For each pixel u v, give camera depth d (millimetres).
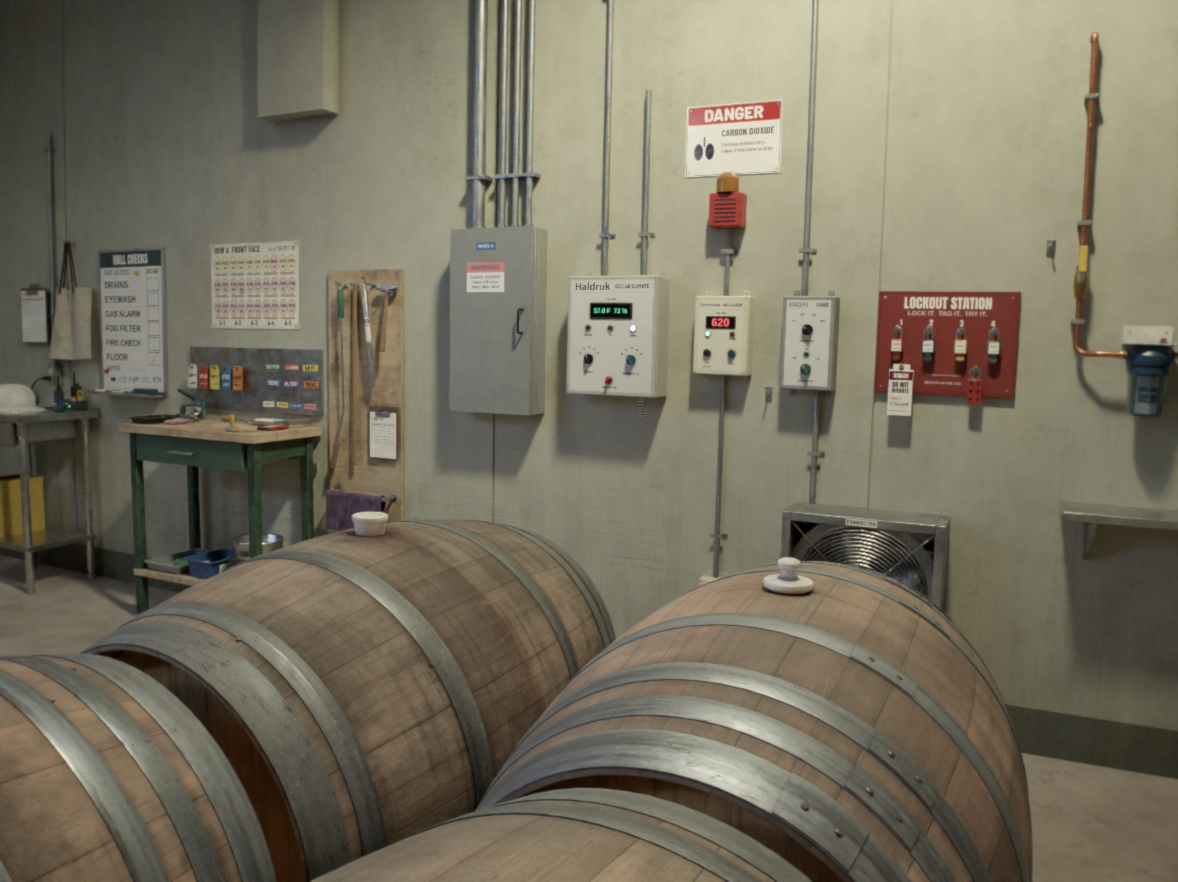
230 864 982
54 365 4850
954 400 2977
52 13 4691
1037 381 2864
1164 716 2790
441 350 3820
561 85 3472
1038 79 2777
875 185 3019
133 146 4505
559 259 3546
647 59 3316
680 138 3292
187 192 4370
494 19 3569
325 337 4080
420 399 3889
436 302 3808
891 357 3033
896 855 852
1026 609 2940
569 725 1019
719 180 3165
